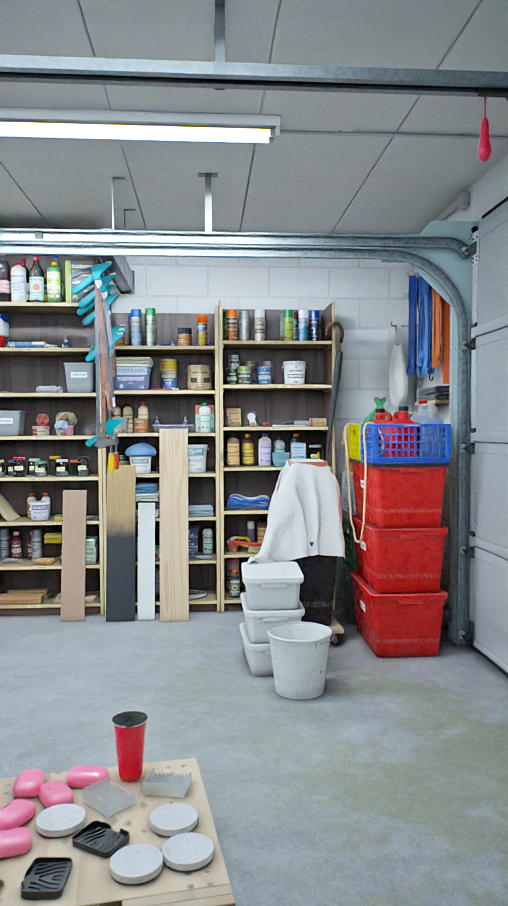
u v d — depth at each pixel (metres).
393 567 3.408
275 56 2.369
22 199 3.842
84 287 3.502
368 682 3.117
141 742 1.968
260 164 3.344
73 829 1.714
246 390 4.540
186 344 4.251
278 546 3.562
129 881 1.519
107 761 2.391
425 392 4.104
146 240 3.436
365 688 3.046
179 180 3.556
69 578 4.149
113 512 4.172
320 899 1.689
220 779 2.266
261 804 2.115
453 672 3.239
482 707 2.836
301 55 2.363
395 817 2.042
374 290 4.587
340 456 4.619
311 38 2.260
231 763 2.373
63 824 1.734
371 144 3.112
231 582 4.358
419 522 3.417
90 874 1.560
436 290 3.560
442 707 2.837
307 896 1.700
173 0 2.056
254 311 4.521
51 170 3.410
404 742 2.525
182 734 2.599
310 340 4.359
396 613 3.415
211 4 2.076
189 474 4.253
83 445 4.477
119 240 3.397
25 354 4.342
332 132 2.958
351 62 2.410
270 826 1.998
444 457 3.376
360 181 3.582
